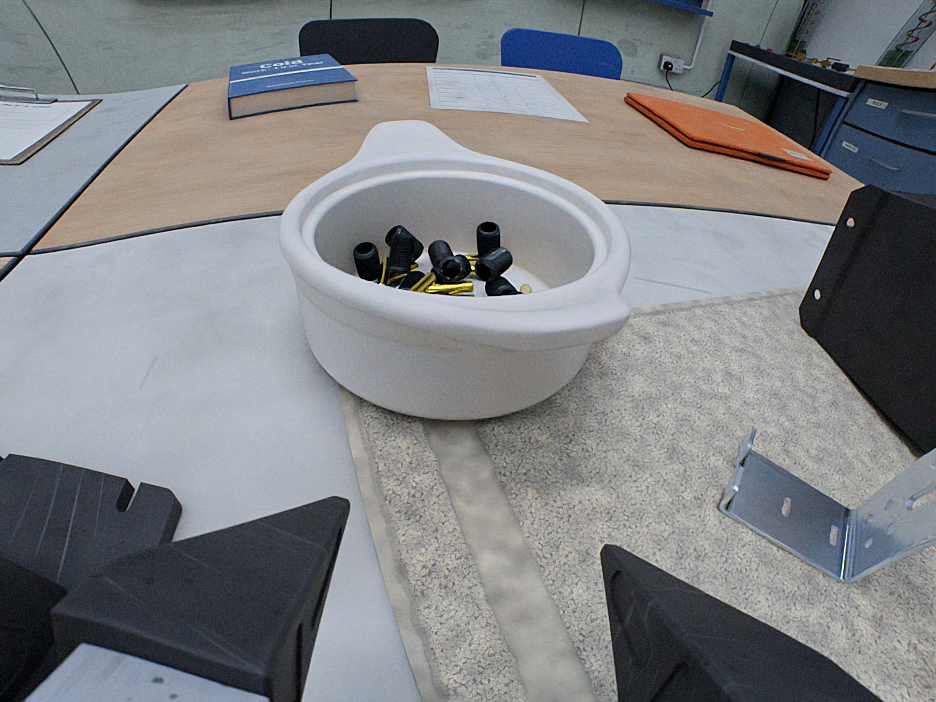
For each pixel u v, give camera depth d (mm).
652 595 81
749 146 607
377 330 180
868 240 246
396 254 264
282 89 527
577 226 252
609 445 222
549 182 268
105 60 1596
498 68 818
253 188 382
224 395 224
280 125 504
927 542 139
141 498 169
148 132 503
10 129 488
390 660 150
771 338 296
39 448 185
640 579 88
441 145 286
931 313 214
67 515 156
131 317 257
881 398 248
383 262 276
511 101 631
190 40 1643
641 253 358
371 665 148
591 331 143
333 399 231
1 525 149
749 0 2005
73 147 468
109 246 311
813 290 294
